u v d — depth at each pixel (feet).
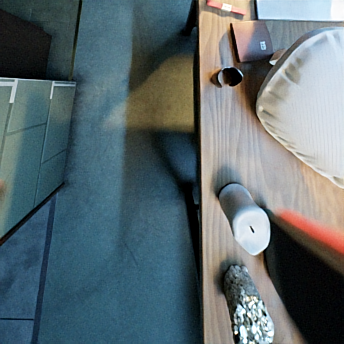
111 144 3.446
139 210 3.217
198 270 1.771
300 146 0.907
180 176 3.336
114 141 3.458
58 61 3.784
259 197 1.085
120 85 3.684
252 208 0.869
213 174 1.111
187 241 3.123
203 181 1.102
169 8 4.052
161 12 4.031
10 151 2.173
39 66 3.540
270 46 1.224
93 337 2.847
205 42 1.290
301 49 0.822
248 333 0.817
